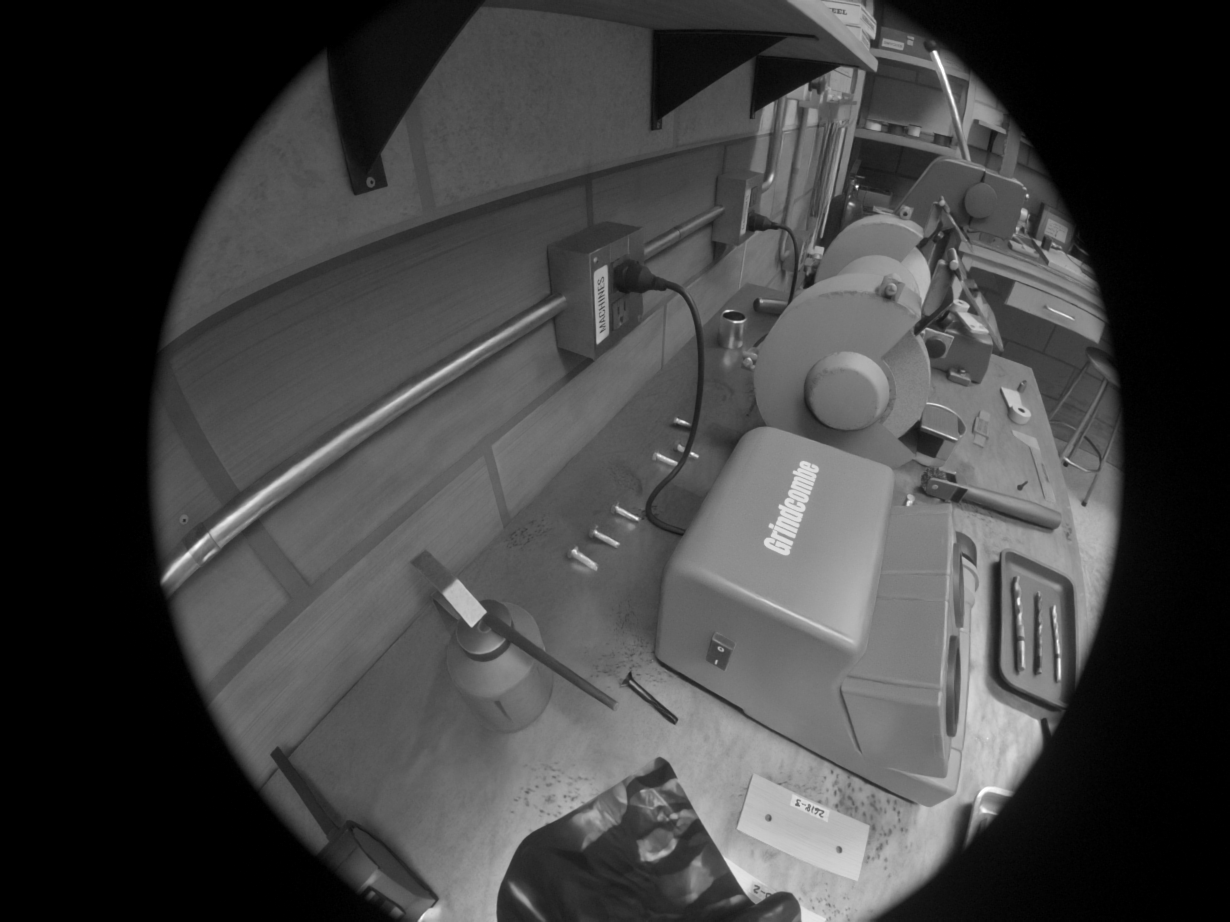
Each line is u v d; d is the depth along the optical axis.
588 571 0.444
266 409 0.238
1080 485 1.823
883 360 0.373
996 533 0.480
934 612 0.261
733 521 0.296
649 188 0.535
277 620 0.282
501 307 0.386
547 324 0.451
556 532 0.479
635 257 0.457
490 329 0.384
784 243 1.224
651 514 0.489
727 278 0.924
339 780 0.294
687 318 0.794
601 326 0.442
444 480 0.395
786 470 0.332
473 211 0.326
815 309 0.380
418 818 0.283
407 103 0.194
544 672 0.331
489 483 0.453
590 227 0.452
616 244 0.418
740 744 0.328
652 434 0.605
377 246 0.269
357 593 0.342
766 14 0.282
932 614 0.261
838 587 0.256
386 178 0.256
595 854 0.268
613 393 0.632
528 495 0.523
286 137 0.193
